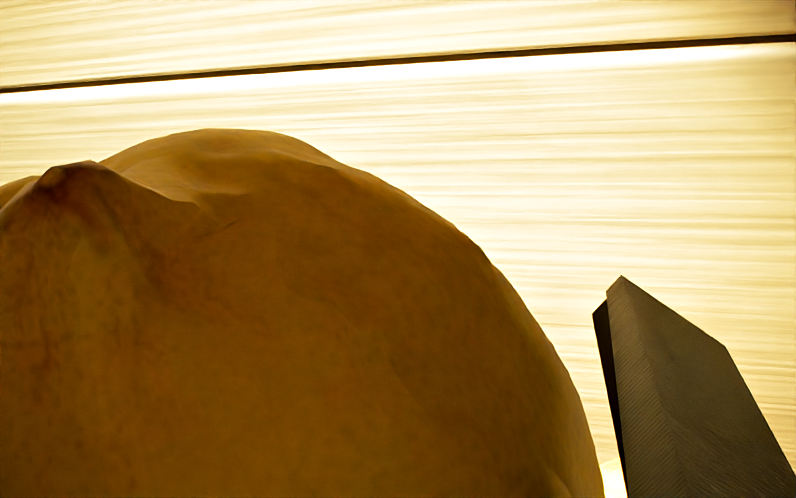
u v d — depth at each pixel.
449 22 0.198
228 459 0.087
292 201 0.097
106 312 0.088
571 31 0.188
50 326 0.088
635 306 0.106
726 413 0.101
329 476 0.088
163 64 0.233
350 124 0.221
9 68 0.255
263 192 0.097
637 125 0.194
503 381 0.098
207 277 0.092
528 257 0.222
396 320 0.094
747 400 0.106
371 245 0.097
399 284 0.096
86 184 0.089
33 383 0.089
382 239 0.098
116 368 0.087
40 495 0.087
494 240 0.223
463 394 0.094
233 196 0.096
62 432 0.087
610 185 0.203
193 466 0.086
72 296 0.087
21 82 0.256
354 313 0.092
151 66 0.235
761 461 0.098
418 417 0.091
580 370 0.234
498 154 0.210
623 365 0.101
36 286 0.089
